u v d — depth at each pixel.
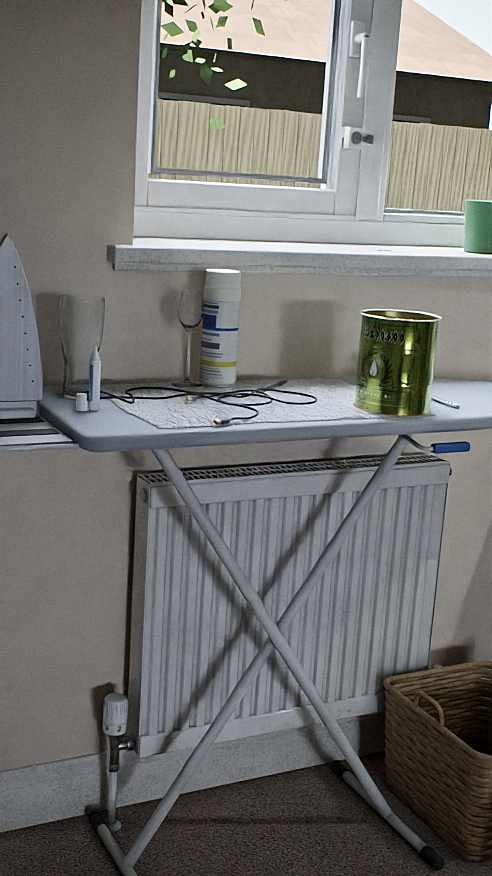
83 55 1.849
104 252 1.946
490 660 2.604
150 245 1.976
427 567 2.328
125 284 1.978
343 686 2.296
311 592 2.202
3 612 2.022
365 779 2.157
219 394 1.879
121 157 1.919
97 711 2.160
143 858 2.054
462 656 2.561
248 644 2.163
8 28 1.786
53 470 2.000
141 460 2.074
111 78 1.879
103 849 2.073
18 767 2.112
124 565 2.111
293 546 2.162
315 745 2.403
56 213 1.892
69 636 2.094
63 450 2.000
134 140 1.923
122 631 2.143
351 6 2.292
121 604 2.128
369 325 1.818
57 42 1.826
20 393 1.692
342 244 2.388
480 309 2.346
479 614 2.554
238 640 2.150
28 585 2.032
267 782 2.336
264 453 2.191
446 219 2.526
